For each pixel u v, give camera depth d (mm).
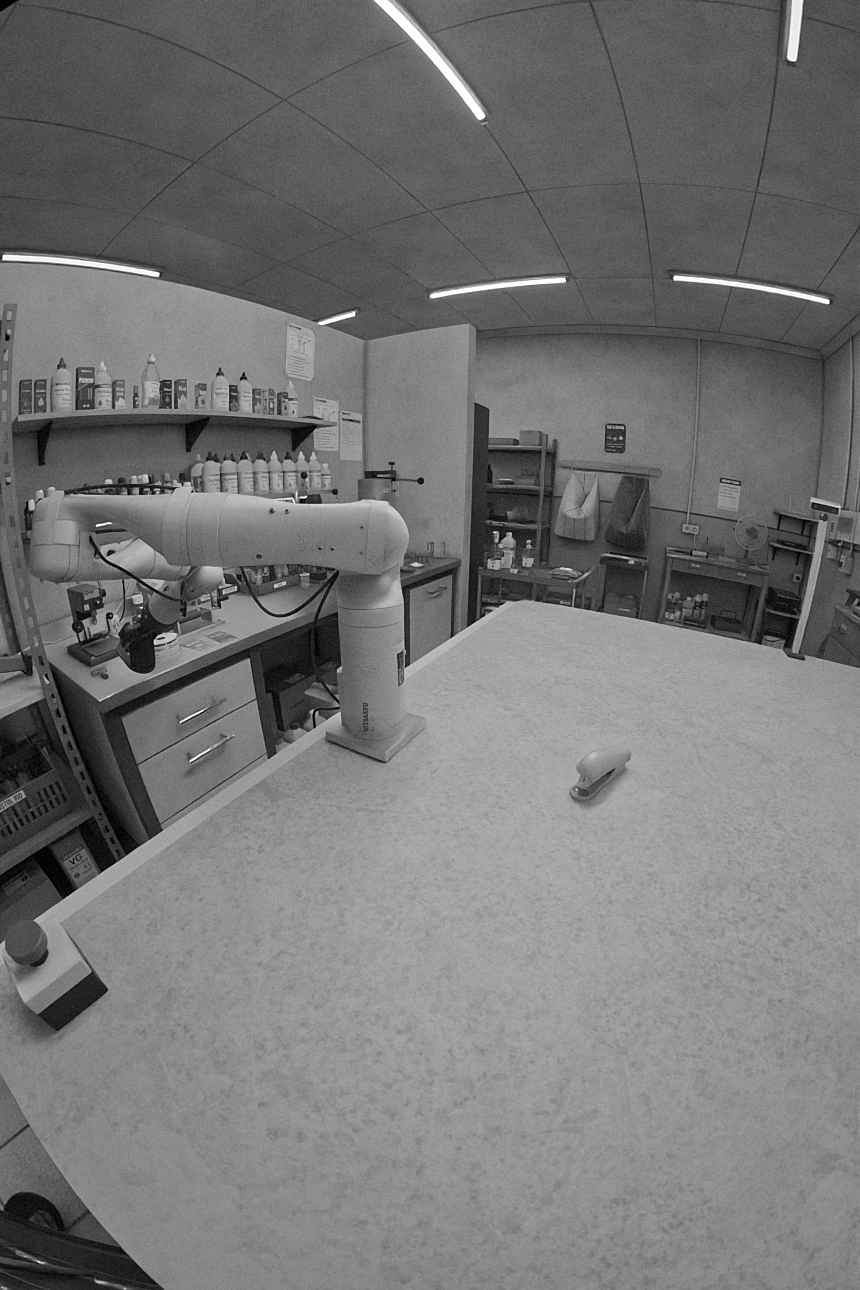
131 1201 96
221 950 317
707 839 451
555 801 532
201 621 1325
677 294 2333
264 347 1650
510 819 503
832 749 604
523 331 3660
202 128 753
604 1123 189
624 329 3228
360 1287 81
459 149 1142
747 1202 99
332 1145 178
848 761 565
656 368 3270
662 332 3082
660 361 3224
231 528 453
